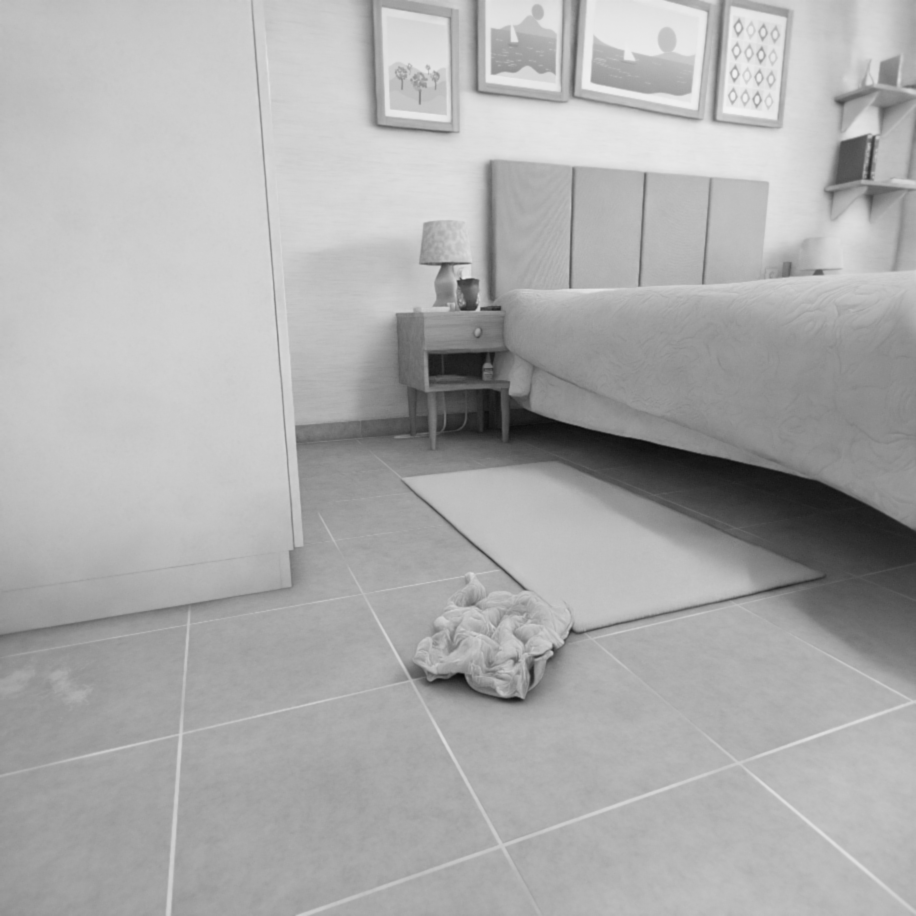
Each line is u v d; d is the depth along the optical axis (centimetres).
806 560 136.9
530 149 278.9
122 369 107.7
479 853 64.0
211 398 113.9
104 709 88.3
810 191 342.3
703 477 205.6
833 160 343.6
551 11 266.6
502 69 264.2
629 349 180.2
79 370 105.3
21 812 70.1
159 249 105.9
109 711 87.8
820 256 322.6
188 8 100.3
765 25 306.7
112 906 58.8
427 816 68.8
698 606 116.5
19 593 109.1
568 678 94.2
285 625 111.4
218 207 107.8
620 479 204.6
